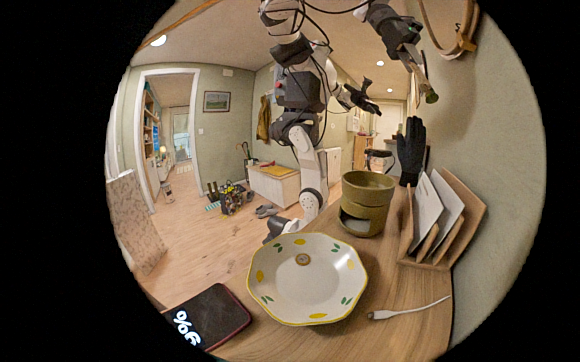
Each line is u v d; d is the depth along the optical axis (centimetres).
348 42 123.0
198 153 145.9
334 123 219.1
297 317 7.2
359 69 203.6
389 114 384.7
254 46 115.9
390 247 19.4
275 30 23.1
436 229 12.1
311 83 51.7
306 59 45.0
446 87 26.9
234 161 208.5
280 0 11.2
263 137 187.6
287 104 59.7
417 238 16.1
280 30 23.7
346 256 16.4
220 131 174.4
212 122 157.8
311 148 62.2
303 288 12.0
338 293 11.2
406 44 17.5
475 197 10.4
